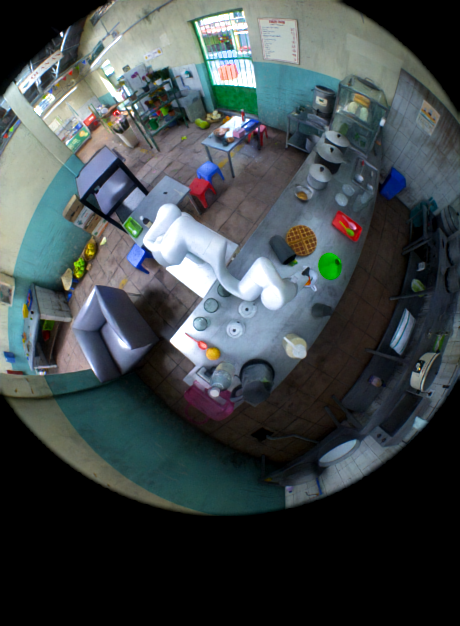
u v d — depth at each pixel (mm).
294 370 1301
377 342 1151
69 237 1966
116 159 1222
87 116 4531
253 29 816
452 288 369
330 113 1400
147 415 997
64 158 1280
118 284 1972
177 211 539
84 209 1847
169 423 1050
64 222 1777
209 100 2638
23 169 779
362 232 816
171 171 2463
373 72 526
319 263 814
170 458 546
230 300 846
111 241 2242
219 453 837
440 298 486
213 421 1197
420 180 1037
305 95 1526
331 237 850
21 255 1158
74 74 2256
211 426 1168
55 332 1646
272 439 937
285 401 1179
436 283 551
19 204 920
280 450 857
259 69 1499
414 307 959
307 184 989
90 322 1167
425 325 499
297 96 1622
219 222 1988
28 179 924
